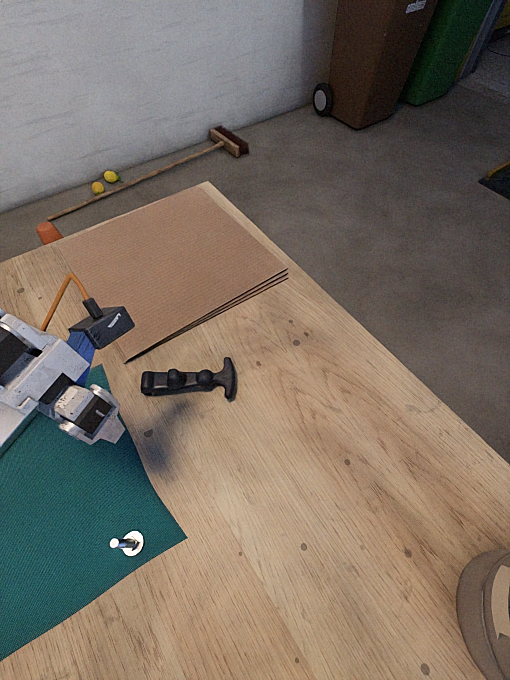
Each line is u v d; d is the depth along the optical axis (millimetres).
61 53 1574
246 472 436
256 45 2050
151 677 333
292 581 373
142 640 348
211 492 423
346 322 563
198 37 1846
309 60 2321
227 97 2174
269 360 525
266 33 2035
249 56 2073
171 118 2066
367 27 1899
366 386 500
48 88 1636
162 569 381
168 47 1799
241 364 522
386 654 340
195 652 342
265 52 2111
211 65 1984
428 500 416
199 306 571
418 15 1887
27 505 417
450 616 356
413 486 425
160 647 345
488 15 2460
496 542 392
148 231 677
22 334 238
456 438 457
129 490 425
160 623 355
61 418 278
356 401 487
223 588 371
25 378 242
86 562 384
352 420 472
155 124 2037
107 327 293
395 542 393
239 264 624
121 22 1619
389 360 523
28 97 1617
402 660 338
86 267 623
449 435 459
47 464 443
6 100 1579
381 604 362
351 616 357
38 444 457
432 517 406
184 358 529
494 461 440
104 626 354
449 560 383
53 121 1739
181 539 395
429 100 2574
